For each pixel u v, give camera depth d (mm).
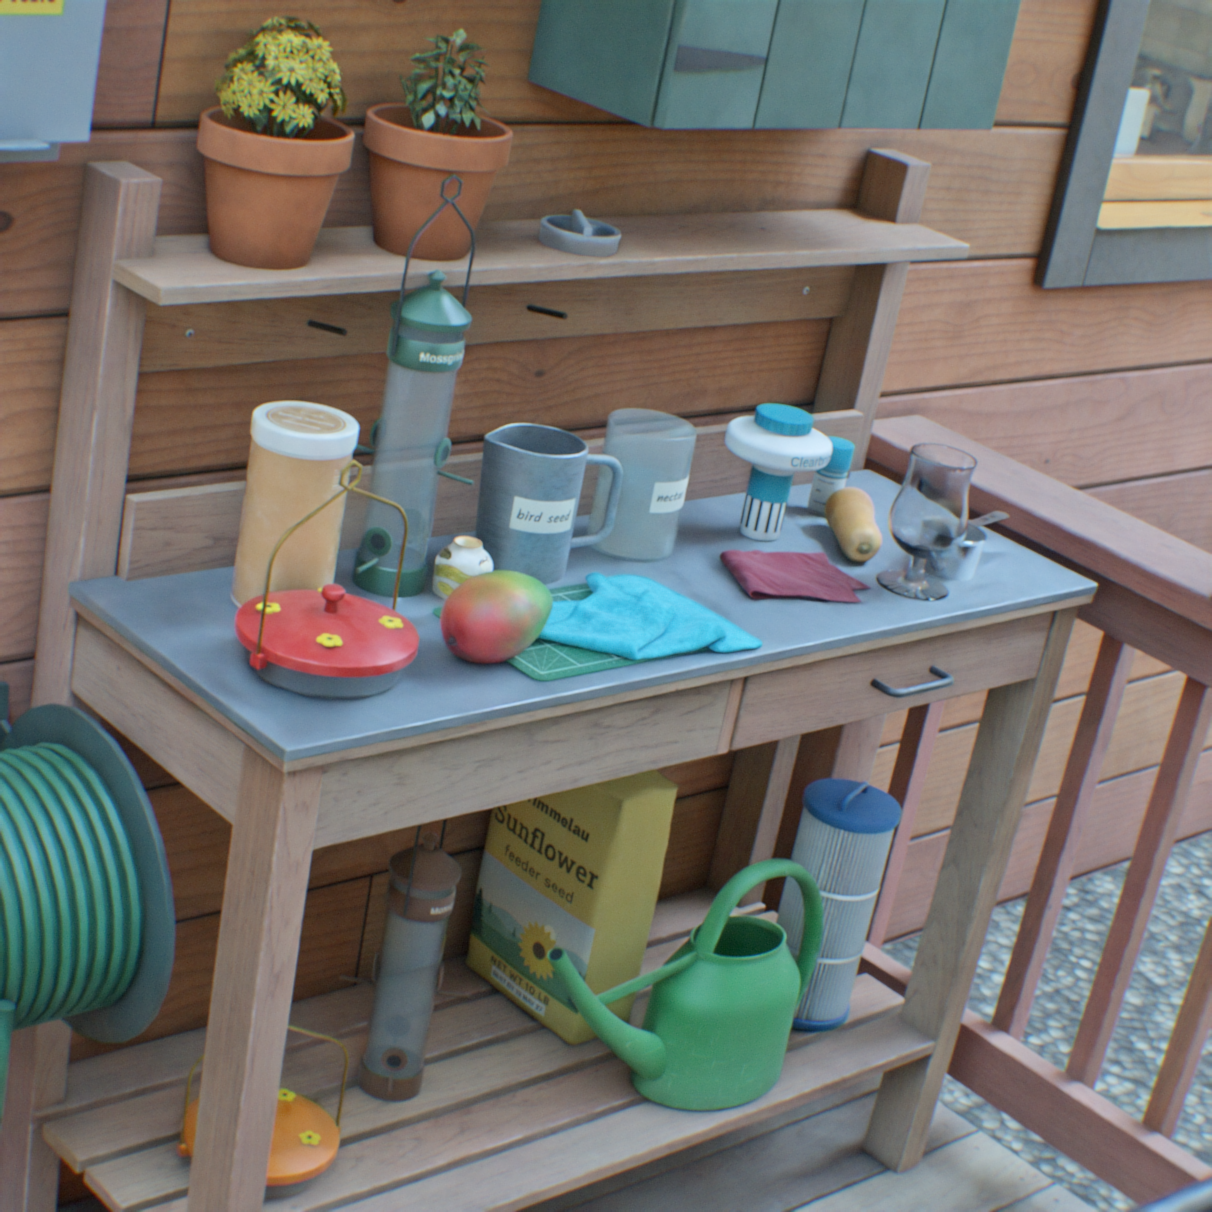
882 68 2687
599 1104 2917
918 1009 3194
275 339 2543
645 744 2534
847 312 3121
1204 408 3830
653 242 2728
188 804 2766
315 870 2946
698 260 2708
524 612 2382
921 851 3812
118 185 2288
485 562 2556
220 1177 2402
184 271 2315
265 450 2375
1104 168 3363
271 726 2220
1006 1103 3274
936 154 3150
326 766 2246
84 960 2289
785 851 3491
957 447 3232
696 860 3437
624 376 2943
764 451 2806
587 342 2879
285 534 2234
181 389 2522
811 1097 3034
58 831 2280
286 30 2419
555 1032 3040
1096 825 4147
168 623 2386
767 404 2868
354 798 2287
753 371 3091
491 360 2791
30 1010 2296
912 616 2745
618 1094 2944
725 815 3420
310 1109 2710
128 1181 2615
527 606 2387
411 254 2492
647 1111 2920
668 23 2477
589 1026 3026
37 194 2311
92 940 2297
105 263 2324
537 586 2423
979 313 3347
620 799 2888
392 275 2432
